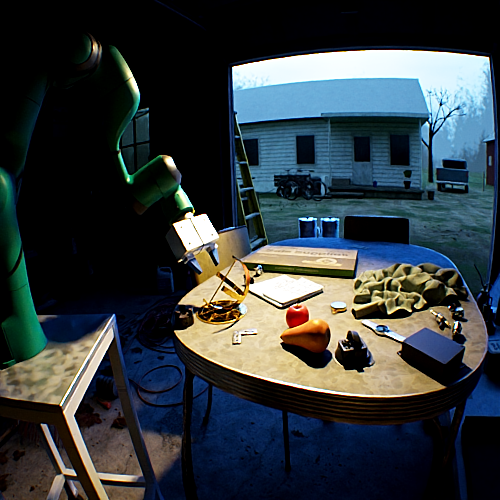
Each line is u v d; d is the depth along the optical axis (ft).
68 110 10.580
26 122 1.644
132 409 2.713
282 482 3.684
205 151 11.049
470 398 2.730
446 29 6.392
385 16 6.819
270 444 4.400
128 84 2.180
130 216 13.238
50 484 3.115
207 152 11.025
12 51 7.674
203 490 3.551
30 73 1.562
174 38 10.317
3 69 7.553
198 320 2.754
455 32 6.337
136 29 11.107
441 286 2.814
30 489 2.895
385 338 2.275
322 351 2.136
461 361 1.790
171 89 11.129
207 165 11.127
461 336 2.118
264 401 1.954
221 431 4.693
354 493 3.358
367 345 2.212
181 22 10.376
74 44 1.621
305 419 4.894
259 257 4.243
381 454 3.926
